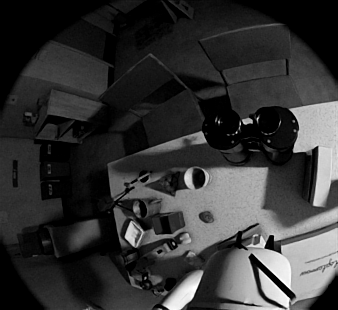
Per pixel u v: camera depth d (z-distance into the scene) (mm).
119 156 1927
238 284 84
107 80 1976
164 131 1018
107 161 2051
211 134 293
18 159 2004
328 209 376
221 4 1175
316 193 318
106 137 2073
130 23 1898
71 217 2723
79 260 1331
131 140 1824
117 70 2035
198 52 1388
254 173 523
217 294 83
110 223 1885
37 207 2250
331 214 367
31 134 2107
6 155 1766
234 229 556
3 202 1623
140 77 748
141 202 706
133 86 796
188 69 1453
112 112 2025
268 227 493
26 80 978
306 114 413
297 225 438
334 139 360
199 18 1348
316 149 326
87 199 2341
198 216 628
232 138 274
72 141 2270
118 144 1939
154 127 1057
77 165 2516
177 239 675
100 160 2136
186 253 653
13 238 1644
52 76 1218
